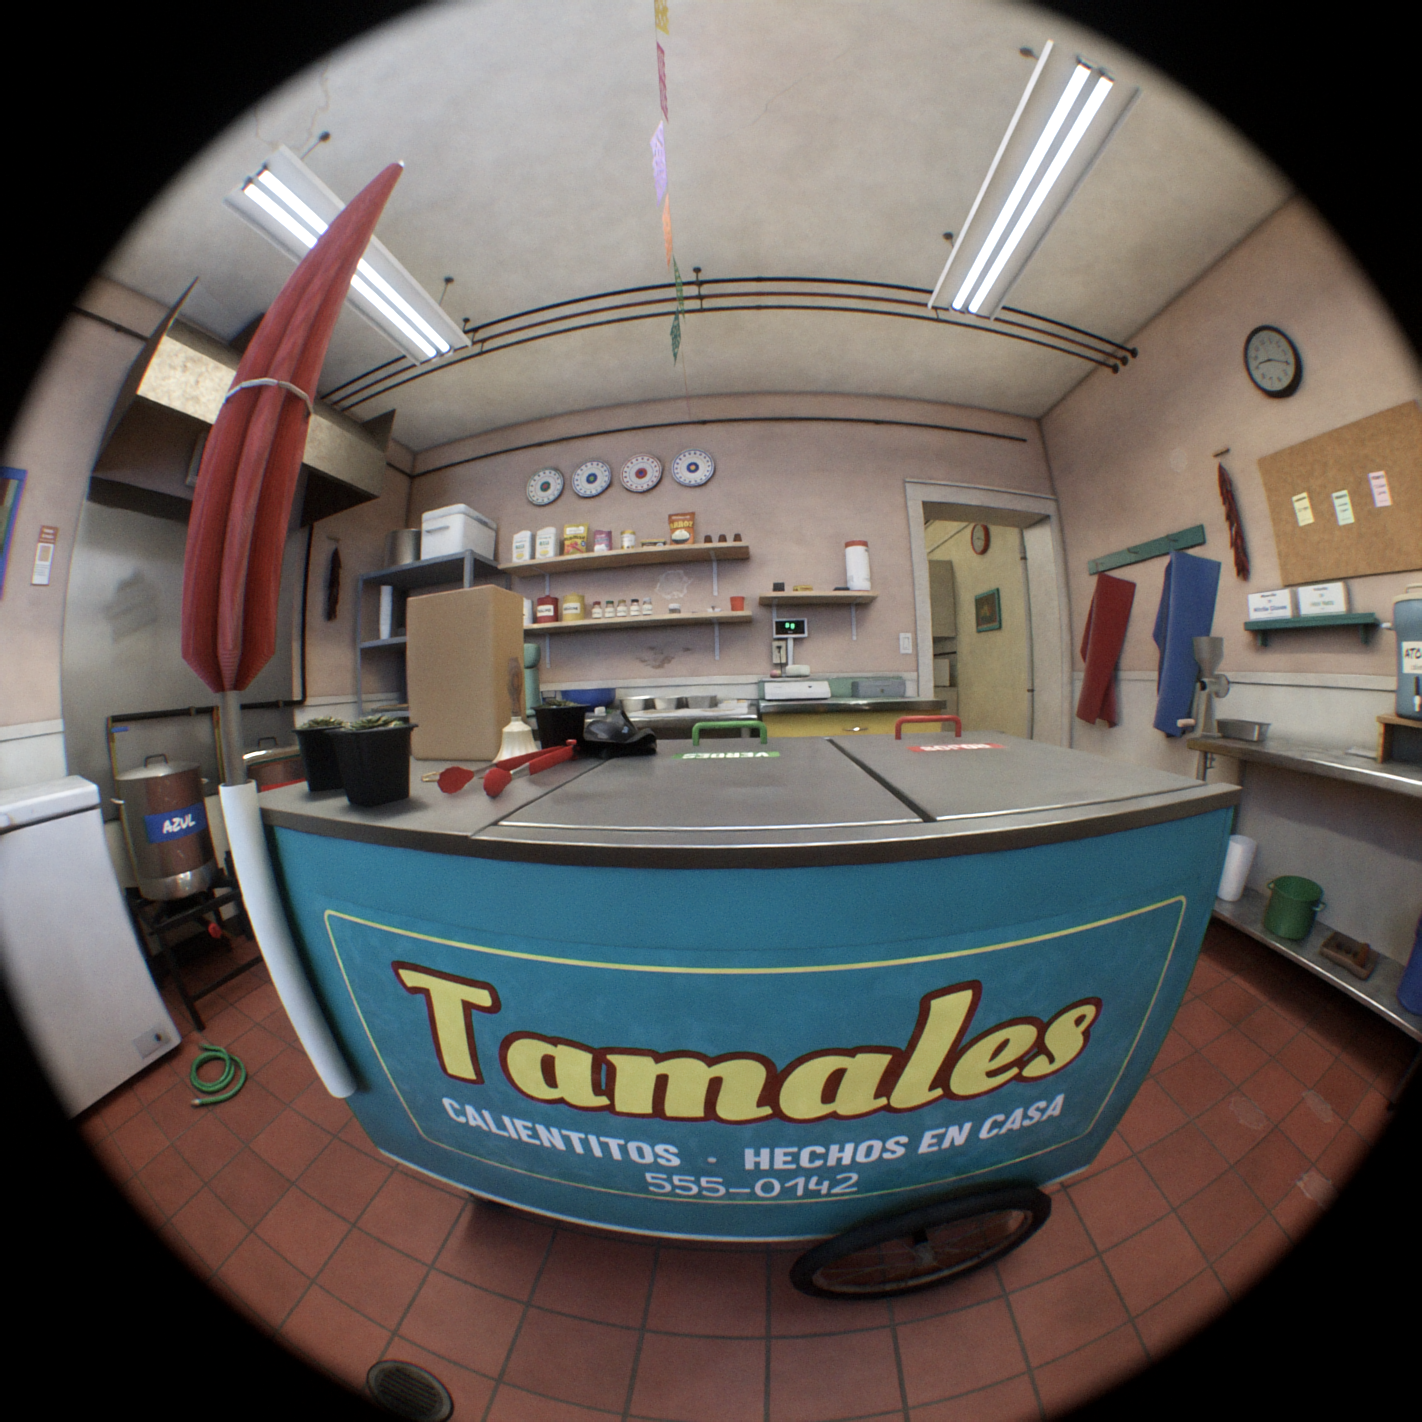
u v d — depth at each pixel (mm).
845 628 2445
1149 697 1704
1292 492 662
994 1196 298
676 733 2531
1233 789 288
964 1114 330
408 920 338
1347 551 473
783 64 348
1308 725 757
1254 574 966
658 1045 334
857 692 2260
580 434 2425
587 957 330
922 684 2430
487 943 334
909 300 1456
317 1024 334
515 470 2459
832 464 2375
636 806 414
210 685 283
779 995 325
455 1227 413
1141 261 724
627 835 338
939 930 315
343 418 1352
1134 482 1577
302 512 1599
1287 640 842
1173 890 302
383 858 335
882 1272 379
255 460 260
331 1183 377
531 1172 365
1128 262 770
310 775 421
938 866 312
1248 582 1006
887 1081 328
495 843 322
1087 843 305
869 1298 315
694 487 2423
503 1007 340
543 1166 362
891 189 841
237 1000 789
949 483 2316
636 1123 345
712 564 2453
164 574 836
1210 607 1242
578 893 326
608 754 701
